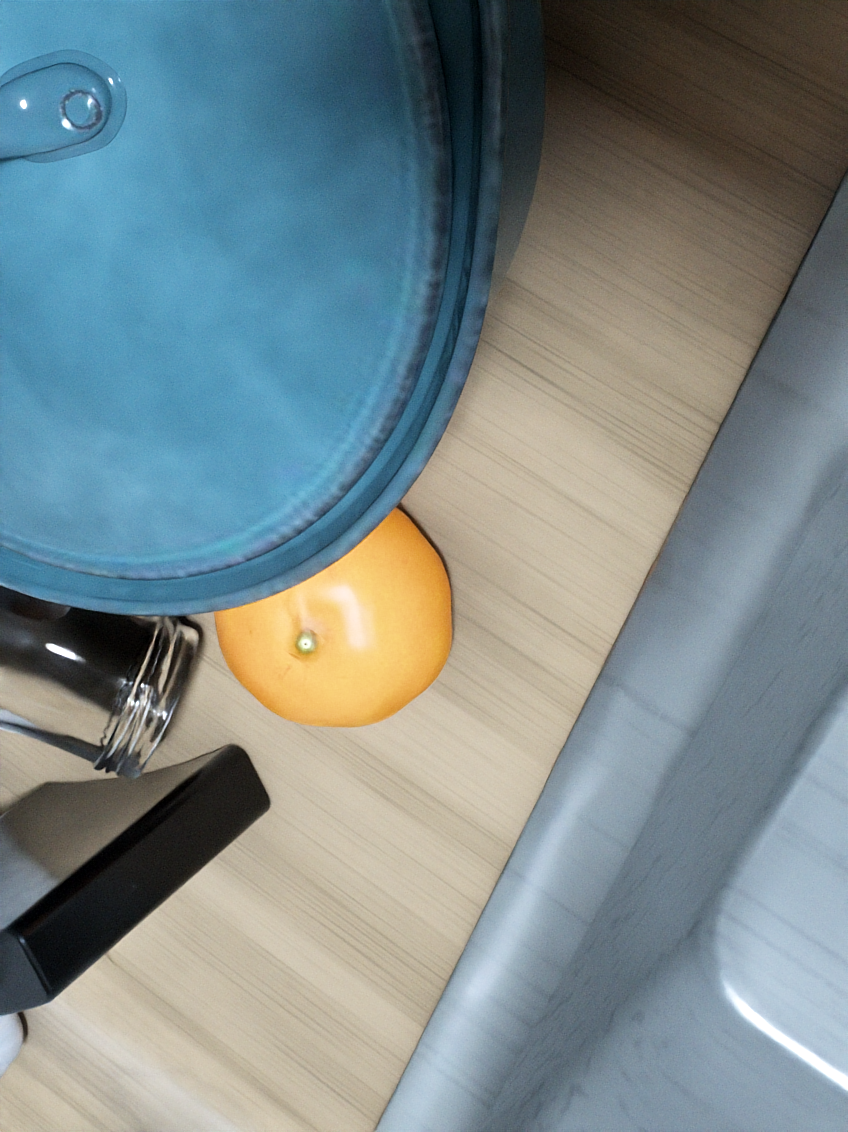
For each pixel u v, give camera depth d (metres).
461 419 0.470
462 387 0.366
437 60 0.338
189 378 0.386
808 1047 0.708
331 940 0.578
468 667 0.503
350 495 0.396
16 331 0.396
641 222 0.421
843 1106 0.699
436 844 0.537
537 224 0.435
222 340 0.378
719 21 0.392
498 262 0.403
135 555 0.430
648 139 0.411
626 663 0.471
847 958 0.681
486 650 0.497
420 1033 0.575
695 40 0.396
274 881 0.581
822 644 0.549
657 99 0.406
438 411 0.369
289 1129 0.630
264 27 0.344
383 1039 0.585
